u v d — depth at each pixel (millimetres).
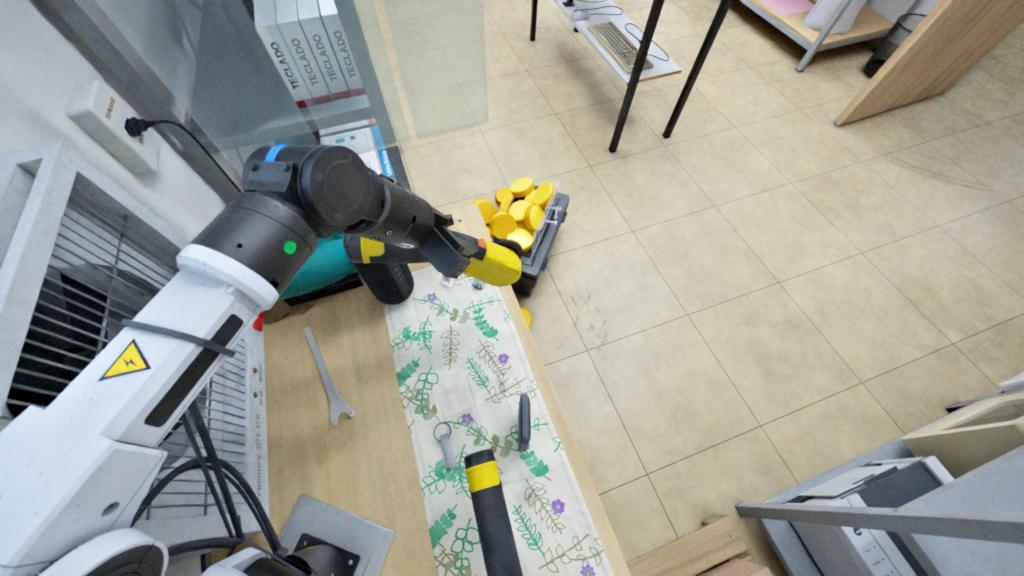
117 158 581
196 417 304
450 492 549
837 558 939
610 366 1404
